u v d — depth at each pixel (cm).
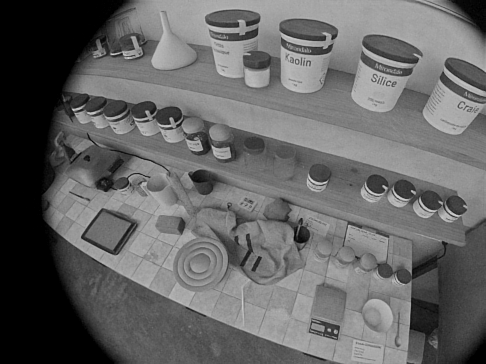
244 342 145.7
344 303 84.0
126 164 122.6
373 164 77.9
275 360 140.3
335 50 52.8
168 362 132.0
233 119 81.8
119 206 105.7
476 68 38.6
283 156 62.3
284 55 42.8
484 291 66.0
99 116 75.8
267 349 144.2
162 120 69.6
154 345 137.3
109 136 77.4
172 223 95.9
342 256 87.9
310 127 73.9
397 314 85.7
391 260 100.1
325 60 42.7
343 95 48.3
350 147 75.2
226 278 90.2
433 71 48.8
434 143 40.8
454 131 42.5
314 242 103.0
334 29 40.8
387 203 68.2
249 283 89.8
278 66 54.7
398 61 35.6
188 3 52.5
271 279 89.3
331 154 79.5
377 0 41.5
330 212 110.4
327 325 79.8
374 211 66.0
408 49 38.5
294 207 113.8
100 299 149.6
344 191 69.7
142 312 149.5
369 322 83.3
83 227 96.5
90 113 73.5
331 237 105.2
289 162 63.5
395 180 74.3
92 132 79.0
